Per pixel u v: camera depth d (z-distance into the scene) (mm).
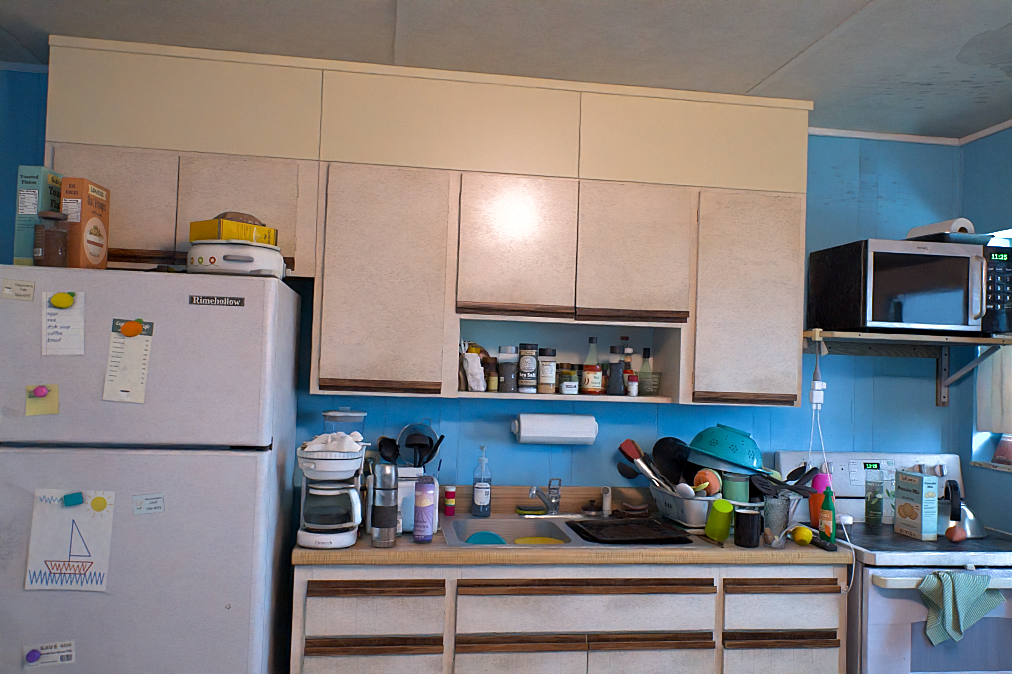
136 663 2161
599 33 2475
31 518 2132
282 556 2698
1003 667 2691
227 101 2724
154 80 2692
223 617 2195
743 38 2479
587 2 2268
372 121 2793
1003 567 2727
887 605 2635
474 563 2480
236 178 2706
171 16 2463
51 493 2139
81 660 2141
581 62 2716
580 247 2870
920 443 3396
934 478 2878
